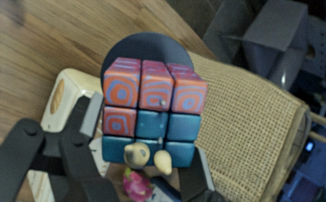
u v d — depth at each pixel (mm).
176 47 222
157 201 590
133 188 496
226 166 264
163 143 138
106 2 348
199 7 1746
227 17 2047
